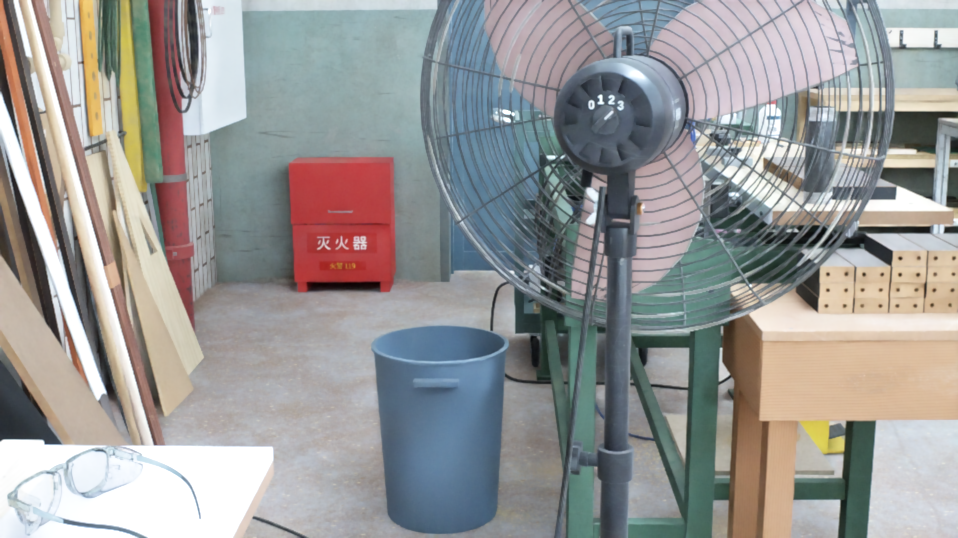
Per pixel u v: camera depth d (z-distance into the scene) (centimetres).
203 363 398.3
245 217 515.6
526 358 402.3
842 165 261.0
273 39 498.9
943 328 190.8
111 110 380.0
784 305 207.0
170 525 110.8
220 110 445.7
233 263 520.2
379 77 501.5
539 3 153.0
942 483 290.9
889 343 190.6
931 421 336.1
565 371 387.2
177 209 410.1
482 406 260.3
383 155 508.6
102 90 371.3
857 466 239.8
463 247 536.2
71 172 251.0
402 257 518.1
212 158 510.3
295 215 493.0
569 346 215.1
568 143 134.7
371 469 303.6
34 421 231.6
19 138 248.0
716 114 151.5
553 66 154.1
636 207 143.8
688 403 220.2
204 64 421.5
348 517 274.2
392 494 268.6
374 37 497.9
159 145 389.2
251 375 384.6
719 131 298.7
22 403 231.2
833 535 262.4
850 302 200.5
